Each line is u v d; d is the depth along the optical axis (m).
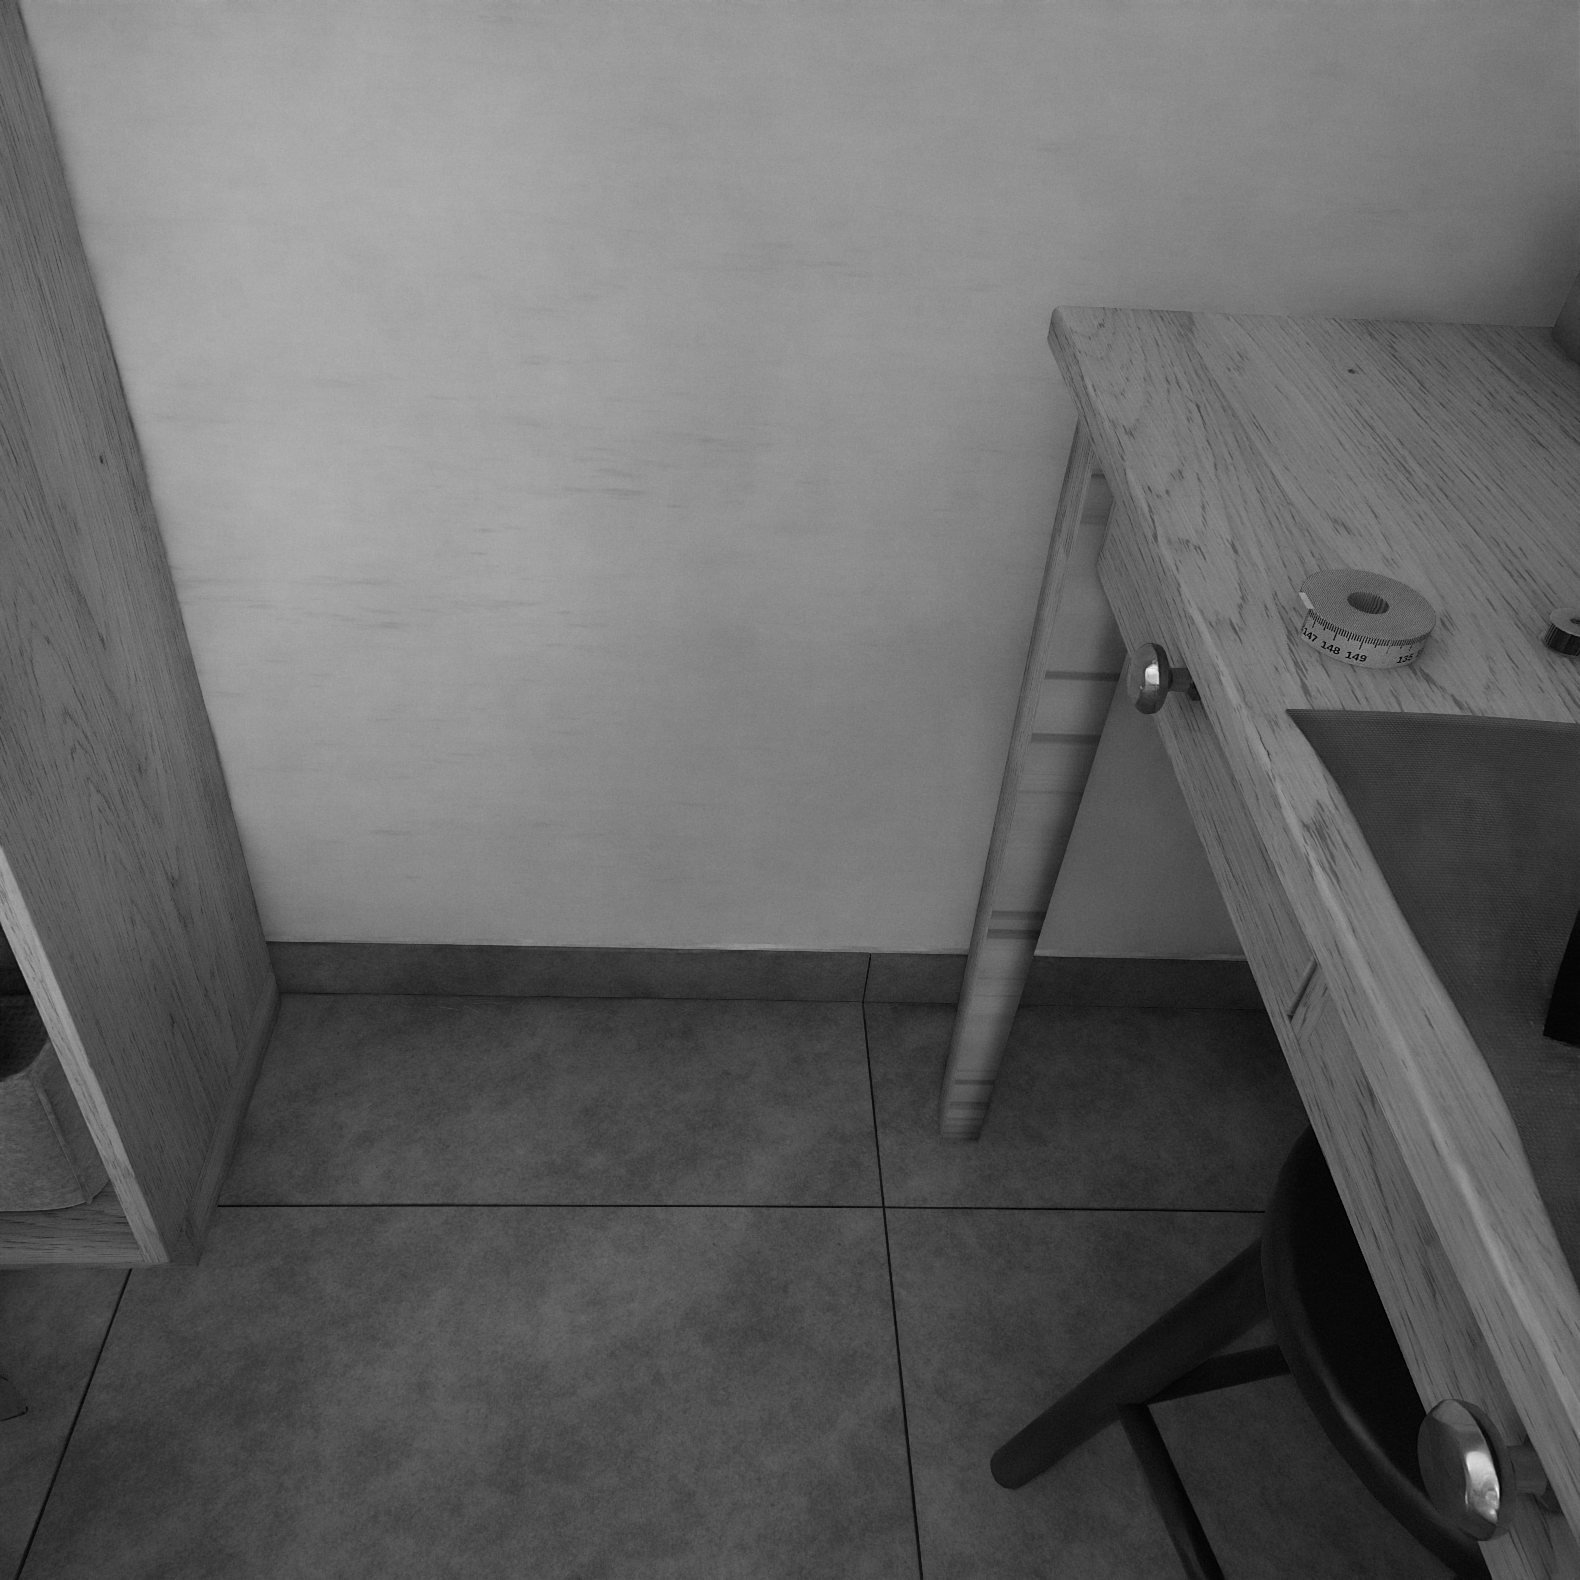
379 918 1.273
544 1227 1.157
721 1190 1.195
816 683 1.116
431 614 1.060
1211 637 0.557
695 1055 1.302
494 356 0.929
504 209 0.867
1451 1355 0.439
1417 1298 0.459
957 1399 1.072
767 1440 1.038
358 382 0.937
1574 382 0.776
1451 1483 0.381
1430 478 0.676
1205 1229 1.201
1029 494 1.011
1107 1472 1.039
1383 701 0.532
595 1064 1.286
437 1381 1.055
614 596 1.055
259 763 1.149
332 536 1.013
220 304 0.900
